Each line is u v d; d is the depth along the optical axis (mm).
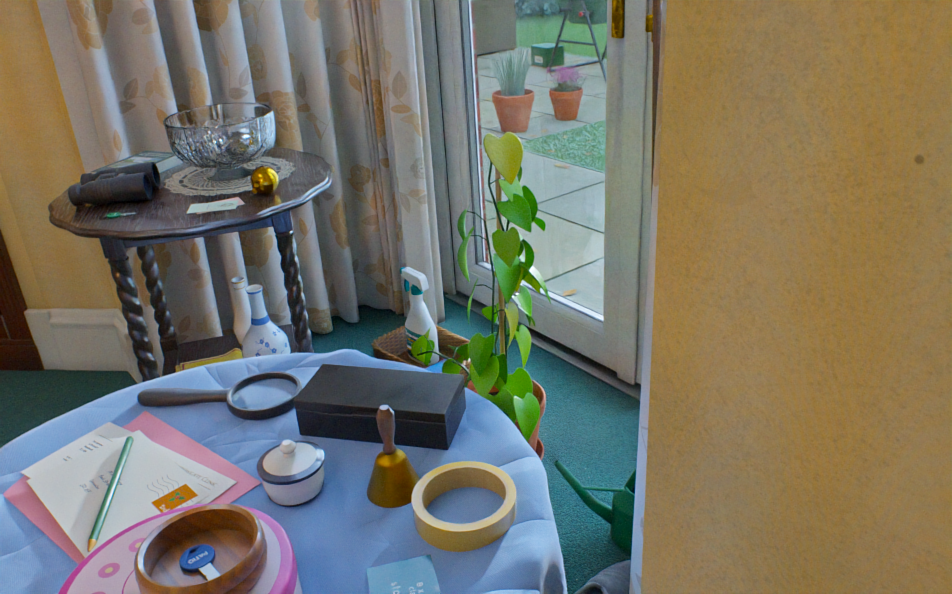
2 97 1974
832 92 412
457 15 2190
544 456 1836
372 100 2210
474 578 650
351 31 2133
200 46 1894
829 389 470
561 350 2256
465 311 2516
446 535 675
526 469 771
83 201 1553
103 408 902
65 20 1850
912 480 446
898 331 424
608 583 1387
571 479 1557
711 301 520
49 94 1958
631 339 2007
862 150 409
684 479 595
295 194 1572
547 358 2232
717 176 485
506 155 1438
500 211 1500
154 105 1897
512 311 1594
